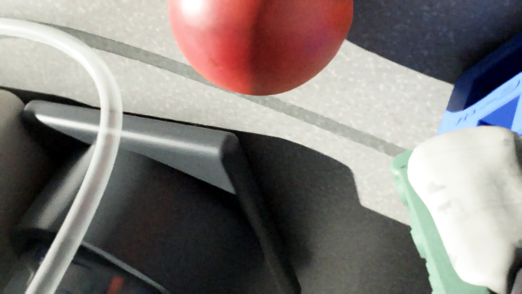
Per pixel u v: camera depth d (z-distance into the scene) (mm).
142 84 309
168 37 272
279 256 353
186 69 284
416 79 229
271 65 182
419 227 57
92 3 276
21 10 304
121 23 279
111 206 299
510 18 193
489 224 52
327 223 336
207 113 304
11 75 360
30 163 362
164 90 305
